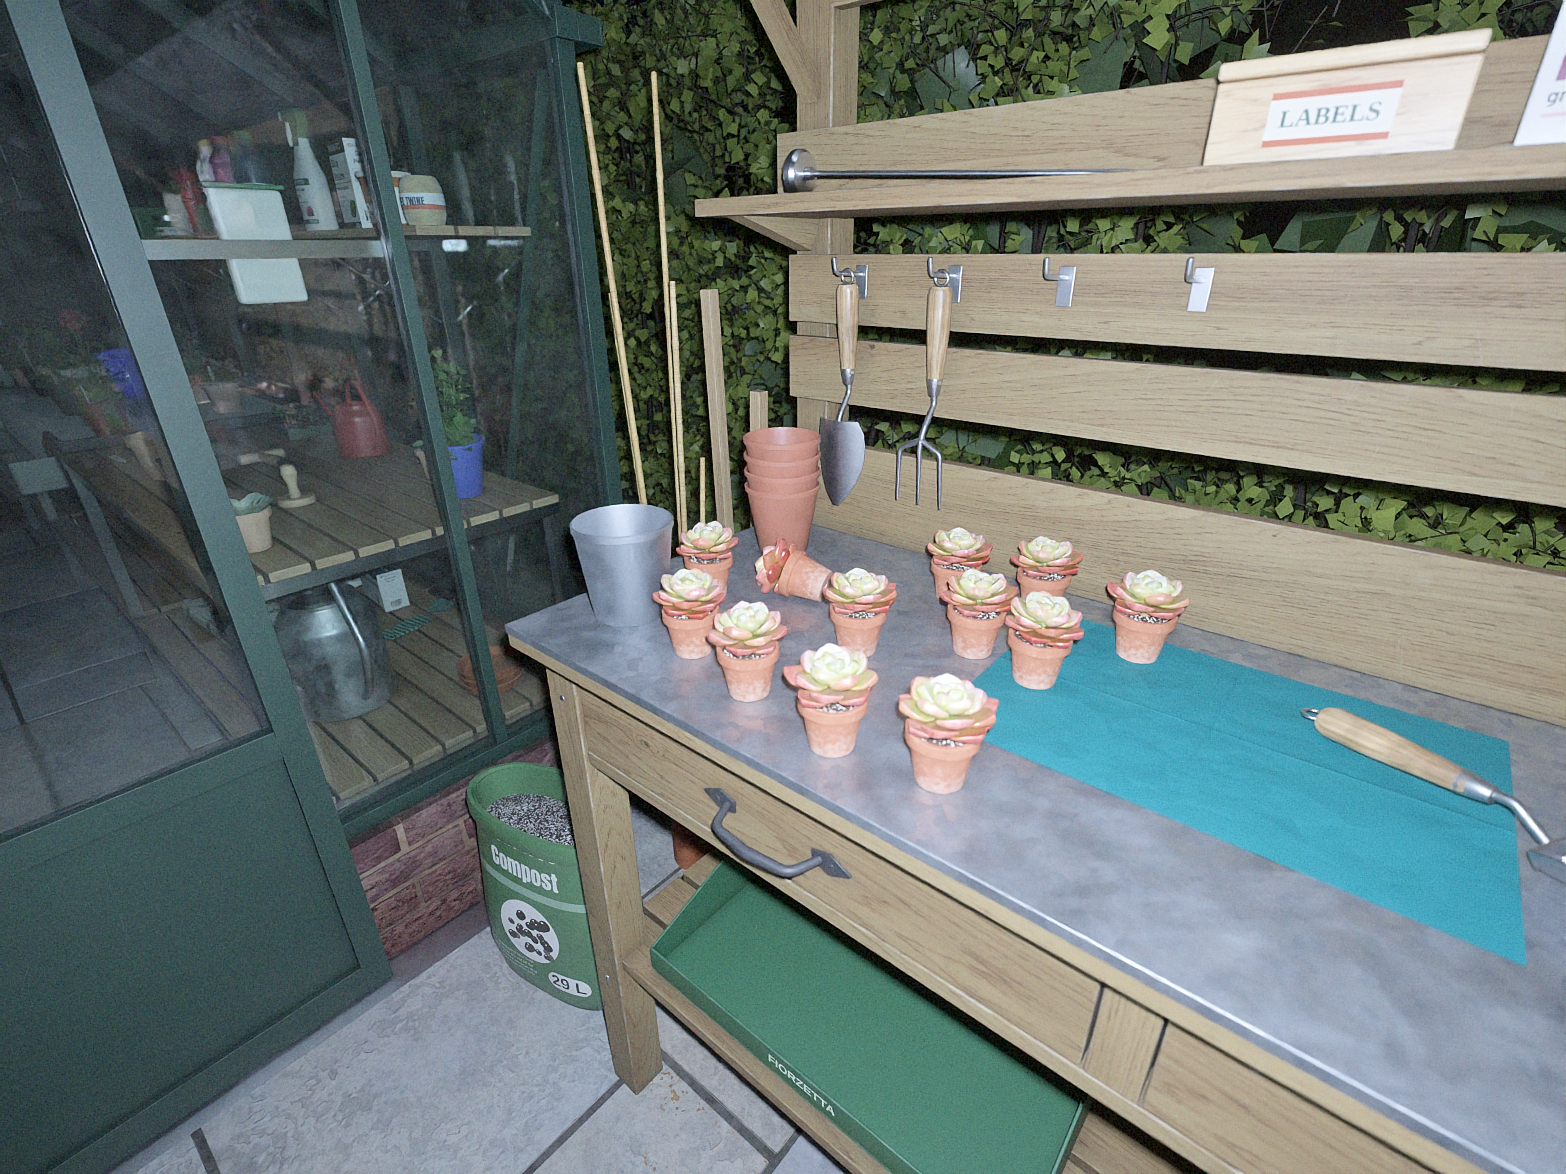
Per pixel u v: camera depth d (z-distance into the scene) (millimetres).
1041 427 904
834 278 1022
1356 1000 436
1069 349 1620
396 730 1640
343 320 4316
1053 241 2086
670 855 1725
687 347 2349
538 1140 1174
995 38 1461
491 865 1332
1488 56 578
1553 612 659
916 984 1060
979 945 593
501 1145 1168
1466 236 1415
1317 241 1360
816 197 817
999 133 824
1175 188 603
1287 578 785
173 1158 1155
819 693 611
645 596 862
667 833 1790
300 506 1559
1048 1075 943
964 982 620
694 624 777
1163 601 743
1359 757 642
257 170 1869
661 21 1998
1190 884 517
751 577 1006
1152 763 636
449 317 1823
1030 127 802
